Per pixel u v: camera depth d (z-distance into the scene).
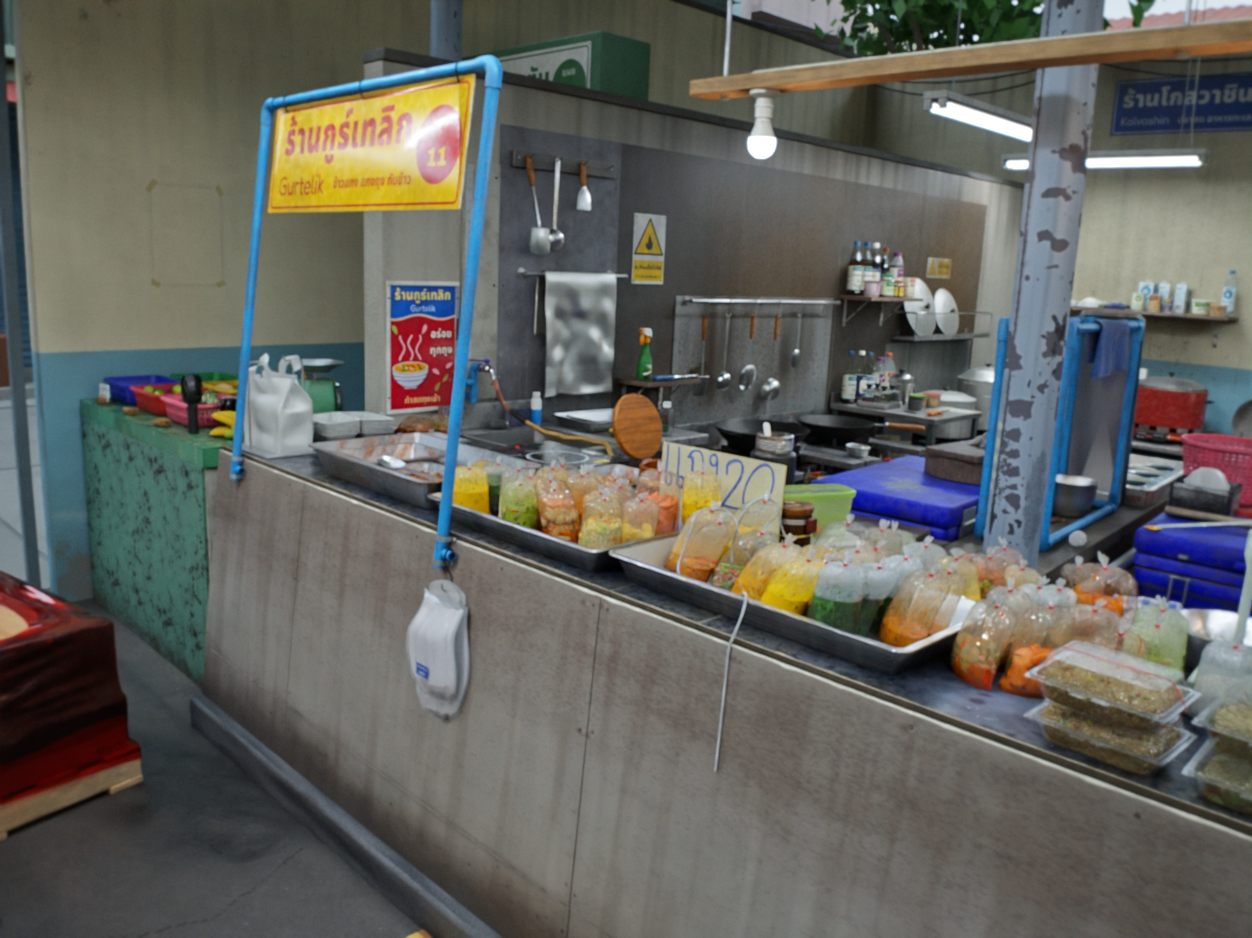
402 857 2.437
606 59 4.210
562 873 2.022
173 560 3.585
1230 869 1.177
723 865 1.729
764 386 5.055
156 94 4.197
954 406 5.825
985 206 6.501
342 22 4.726
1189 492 2.864
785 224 5.031
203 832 2.664
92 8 3.958
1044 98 2.008
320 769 2.720
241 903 2.379
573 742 1.999
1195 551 2.640
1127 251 6.625
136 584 3.915
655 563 2.061
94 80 4.016
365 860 2.489
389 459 2.662
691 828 1.781
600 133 4.065
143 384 4.059
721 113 6.717
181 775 2.948
